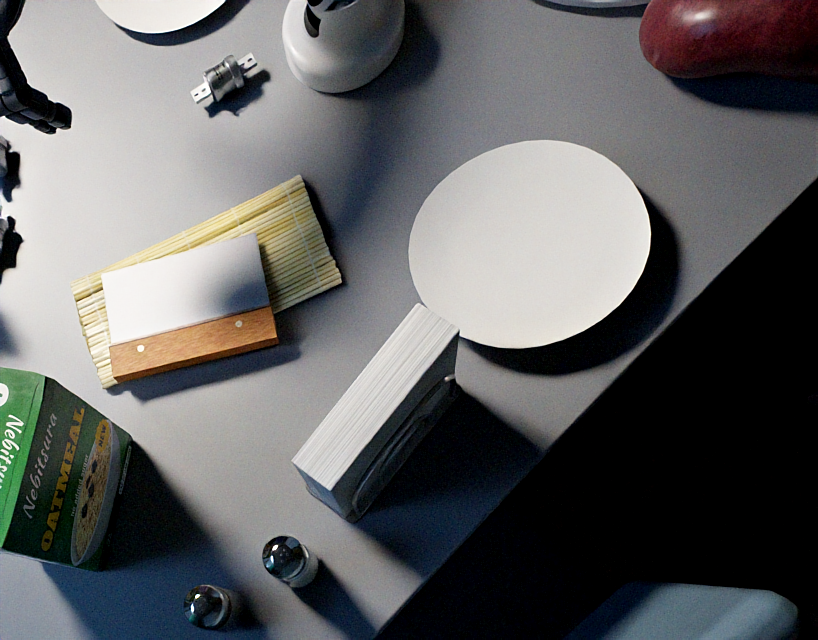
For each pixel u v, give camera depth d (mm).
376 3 767
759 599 557
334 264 754
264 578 716
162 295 777
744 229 693
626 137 730
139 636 730
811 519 1301
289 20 799
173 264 783
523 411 698
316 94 808
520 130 753
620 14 756
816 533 1296
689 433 927
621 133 732
